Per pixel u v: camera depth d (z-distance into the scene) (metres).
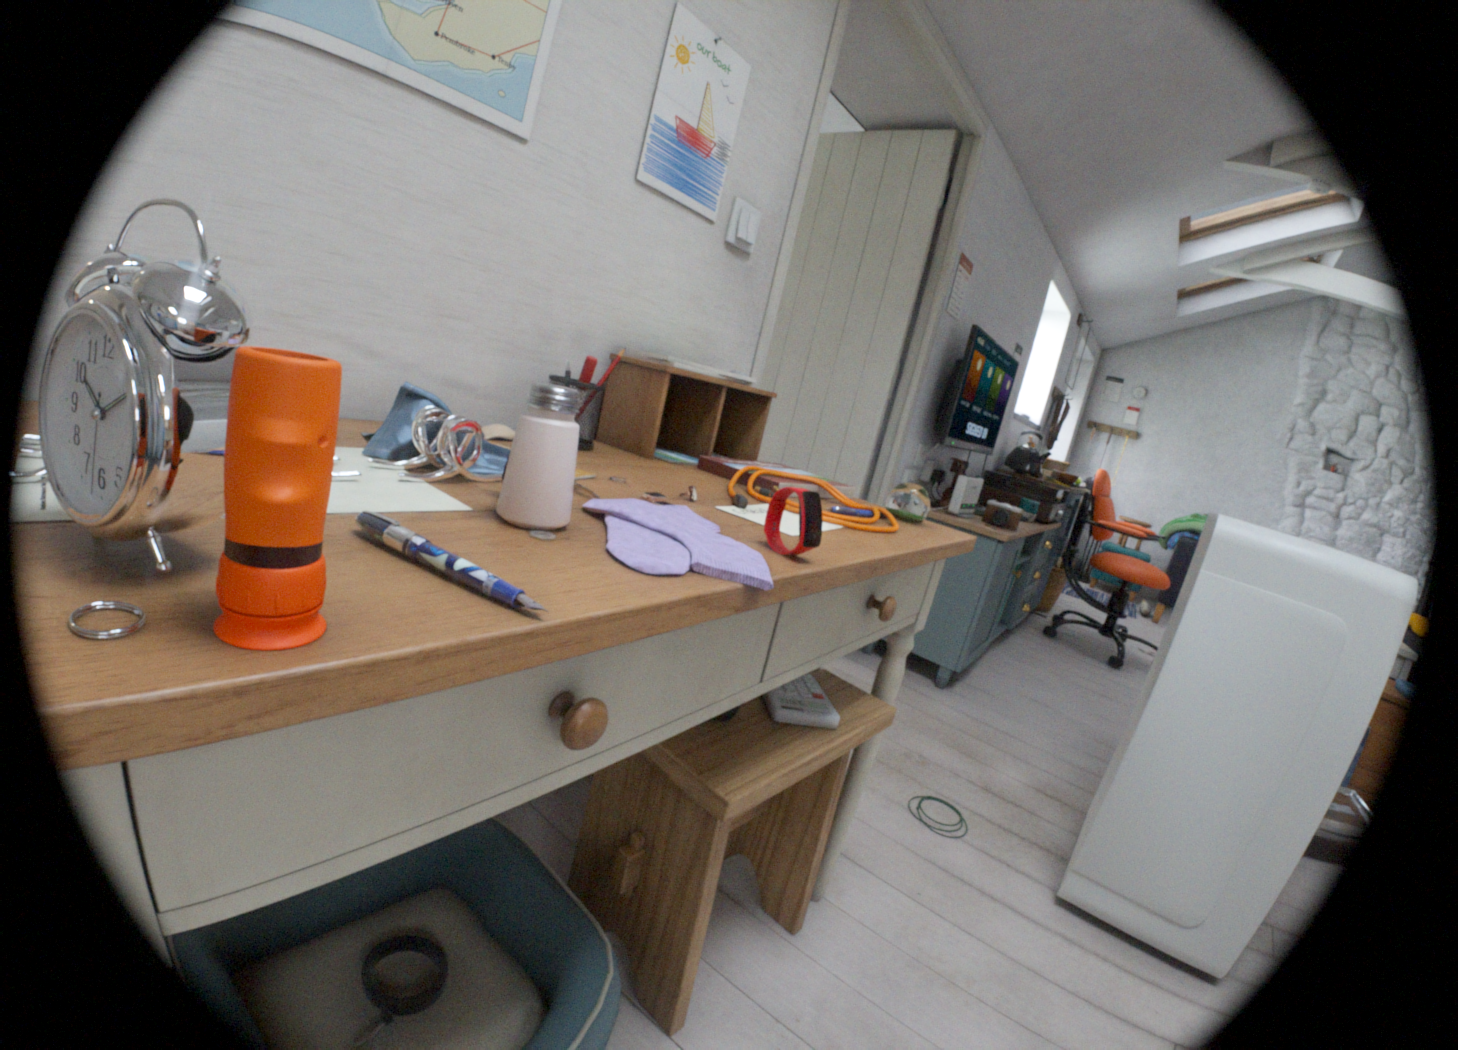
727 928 1.015
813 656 0.690
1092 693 2.544
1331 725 0.910
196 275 0.230
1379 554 3.995
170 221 0.538
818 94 1.257
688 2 0.933
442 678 0.276
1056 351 3.895
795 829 1.024
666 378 0.961
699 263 1.149
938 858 1.311
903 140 2.094
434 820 0.339
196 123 0.521
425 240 0.756
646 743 0.484
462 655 0.281
